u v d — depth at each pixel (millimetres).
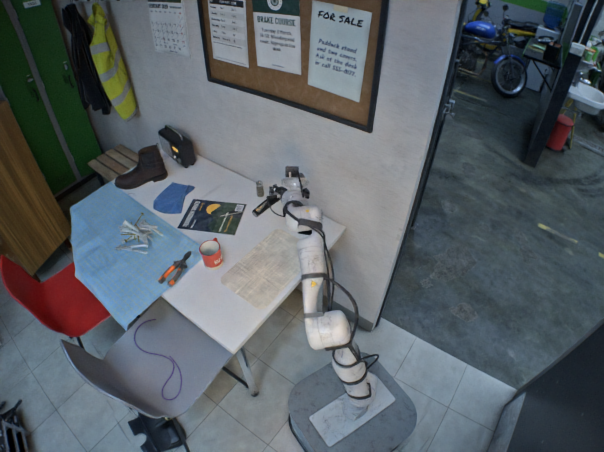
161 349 1383
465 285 2183
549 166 3223
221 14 1232
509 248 2414
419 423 1572
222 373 1759
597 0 2038
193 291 1273
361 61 1035
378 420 1330
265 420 1589
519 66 4222
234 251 1418
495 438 1433
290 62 1193
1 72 1887
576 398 938
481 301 2091
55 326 1335
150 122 2068
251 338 1914
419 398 1667
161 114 1933
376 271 1606
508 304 2068
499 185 2955
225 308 1226
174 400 1219
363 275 1682
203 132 1781
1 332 1799
